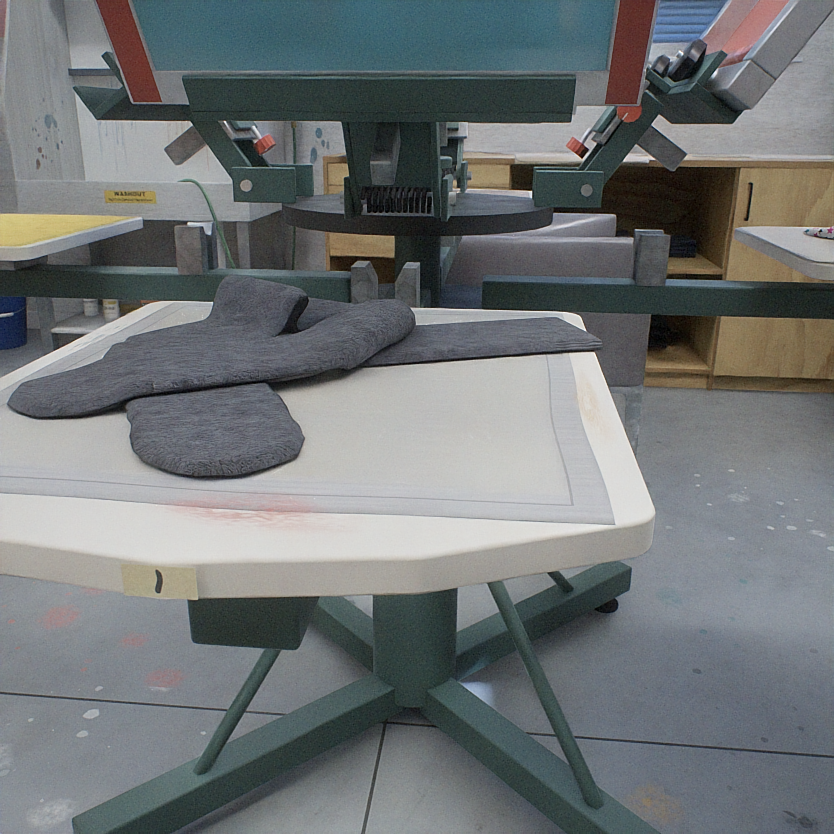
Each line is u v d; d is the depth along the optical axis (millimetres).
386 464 410
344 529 345
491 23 740
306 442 438
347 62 784
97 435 446
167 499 371
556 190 1147
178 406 466
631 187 3762
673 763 1403
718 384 3399
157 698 1554
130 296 1296
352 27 755
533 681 1233
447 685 1446
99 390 483
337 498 373
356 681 1455
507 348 600
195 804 1227
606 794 1213
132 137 3909
